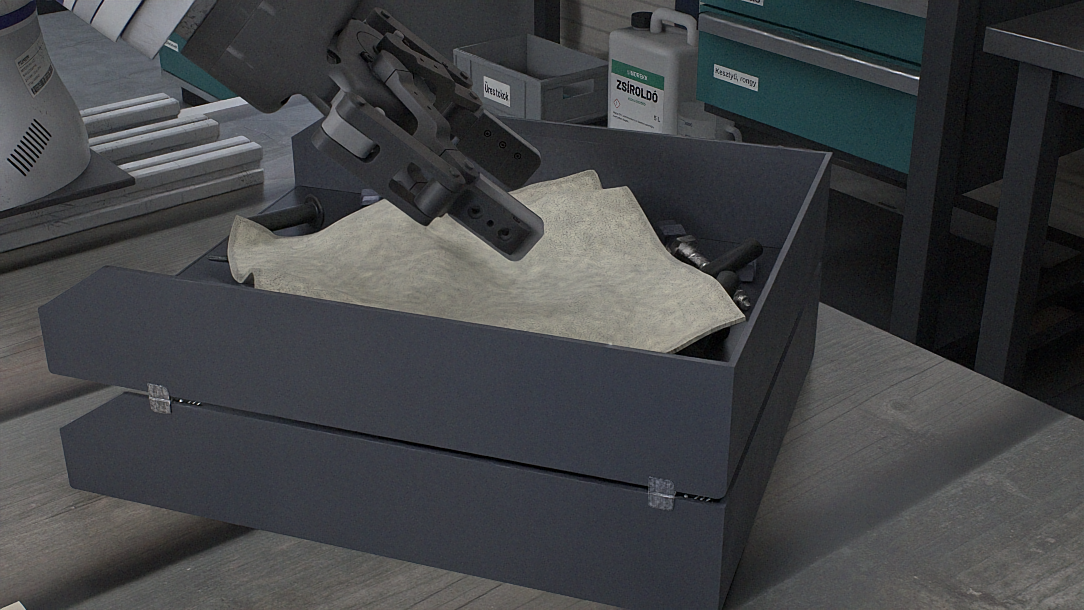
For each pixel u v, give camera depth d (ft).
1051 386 7.581
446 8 10.648
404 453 1.985
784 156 2.459
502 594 2.000
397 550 2.068
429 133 1.913
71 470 2.230
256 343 1.991
